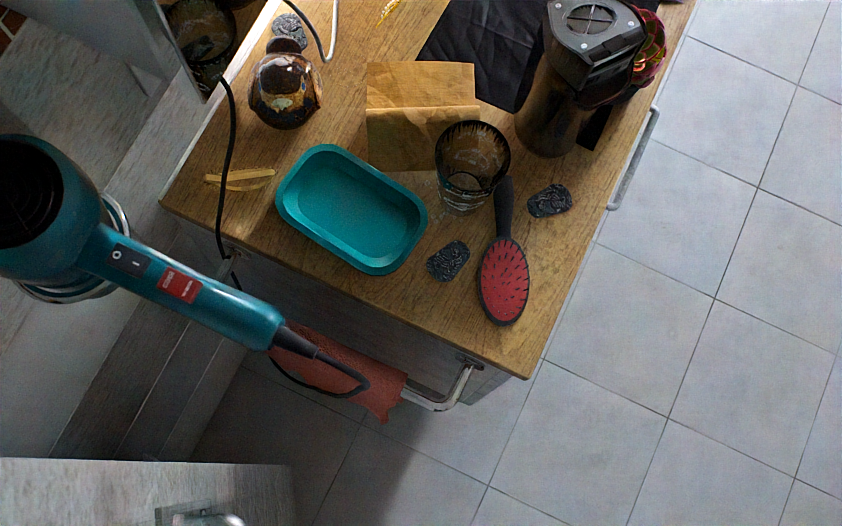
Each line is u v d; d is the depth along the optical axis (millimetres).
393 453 1750
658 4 1064
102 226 558
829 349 1866
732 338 1858
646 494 1761
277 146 985
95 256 547
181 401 1460
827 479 1792
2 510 401
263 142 985
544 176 996
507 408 1789
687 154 1964
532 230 978
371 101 1006
